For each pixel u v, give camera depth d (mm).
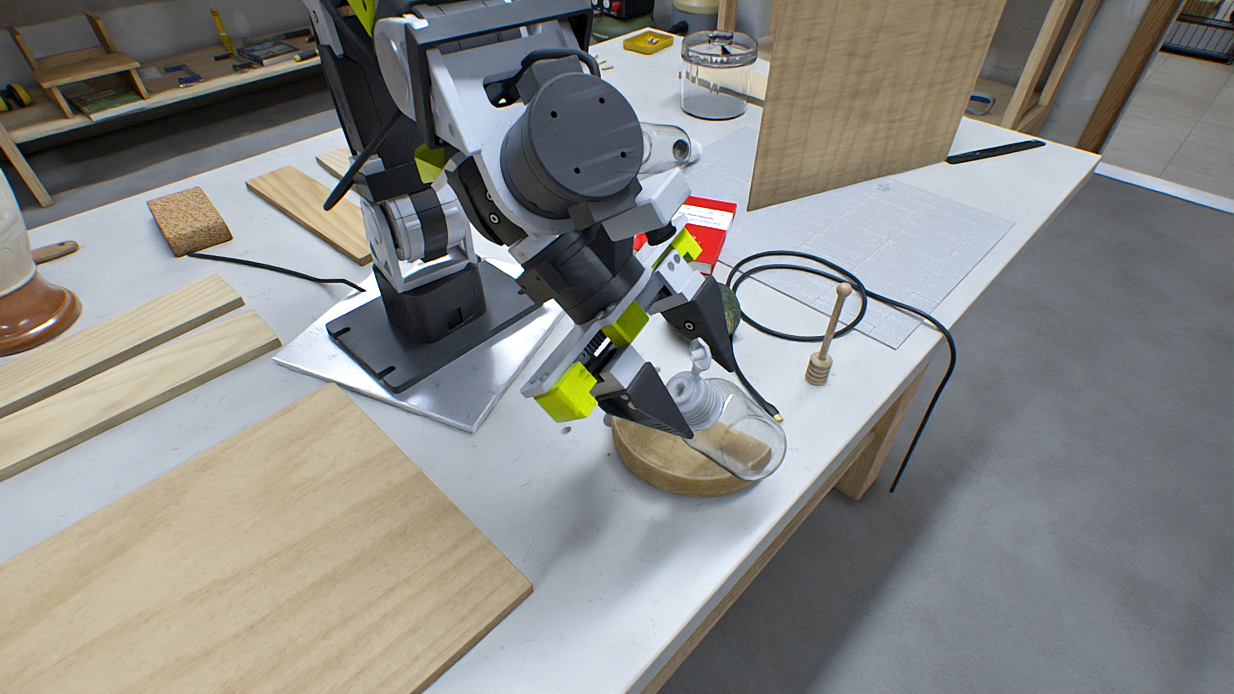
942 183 870
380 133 383
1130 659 1174
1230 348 1799
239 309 671
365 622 413
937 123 859
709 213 775
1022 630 1214
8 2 2467
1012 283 2027
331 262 734
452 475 513
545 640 416
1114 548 1341
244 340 617
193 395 579
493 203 340
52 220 2319
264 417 559
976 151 940
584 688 394
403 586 431
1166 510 1409
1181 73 3403
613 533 474
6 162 2660
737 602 1256
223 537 459
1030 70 2109
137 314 646
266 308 672
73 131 2793
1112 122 2480
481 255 744
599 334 387
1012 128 2250
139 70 2759
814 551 1337
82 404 555
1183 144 2766
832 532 1370
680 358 614
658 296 402
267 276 714
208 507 477
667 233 329
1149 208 2368
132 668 392
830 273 711
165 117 2999
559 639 417
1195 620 1228
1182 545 1346
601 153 282
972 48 800
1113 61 2359
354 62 465
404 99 334
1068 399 1656
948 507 1416
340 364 596
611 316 347
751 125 1011
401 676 388
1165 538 1358
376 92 476
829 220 794
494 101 332
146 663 394
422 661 395
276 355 606
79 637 406
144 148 2756
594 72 298
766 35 3275
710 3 3035
